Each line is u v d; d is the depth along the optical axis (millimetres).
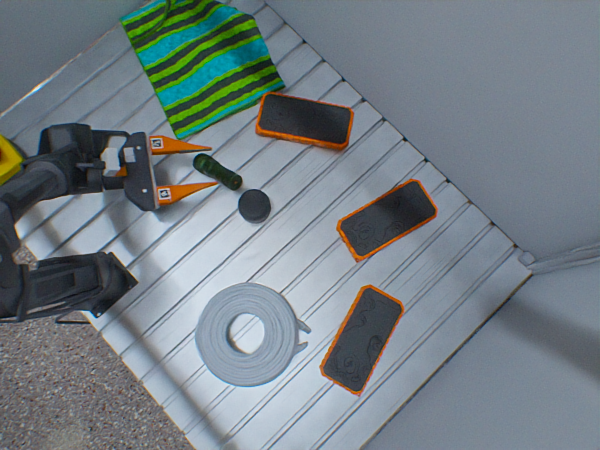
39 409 1702
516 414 528
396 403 847
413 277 890
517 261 896
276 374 804
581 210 684
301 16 924
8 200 555
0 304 506
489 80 639
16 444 1680
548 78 560
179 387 854
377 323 852
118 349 866
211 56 942
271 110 932
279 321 819
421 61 726
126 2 968
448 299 882
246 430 838
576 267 753
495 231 907
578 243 746
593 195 642
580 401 457
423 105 809
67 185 706
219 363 806
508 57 584
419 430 705
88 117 967
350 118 928
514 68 589
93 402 1706
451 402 697
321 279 890
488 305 880
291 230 908
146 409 1701
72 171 719
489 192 843
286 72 973
